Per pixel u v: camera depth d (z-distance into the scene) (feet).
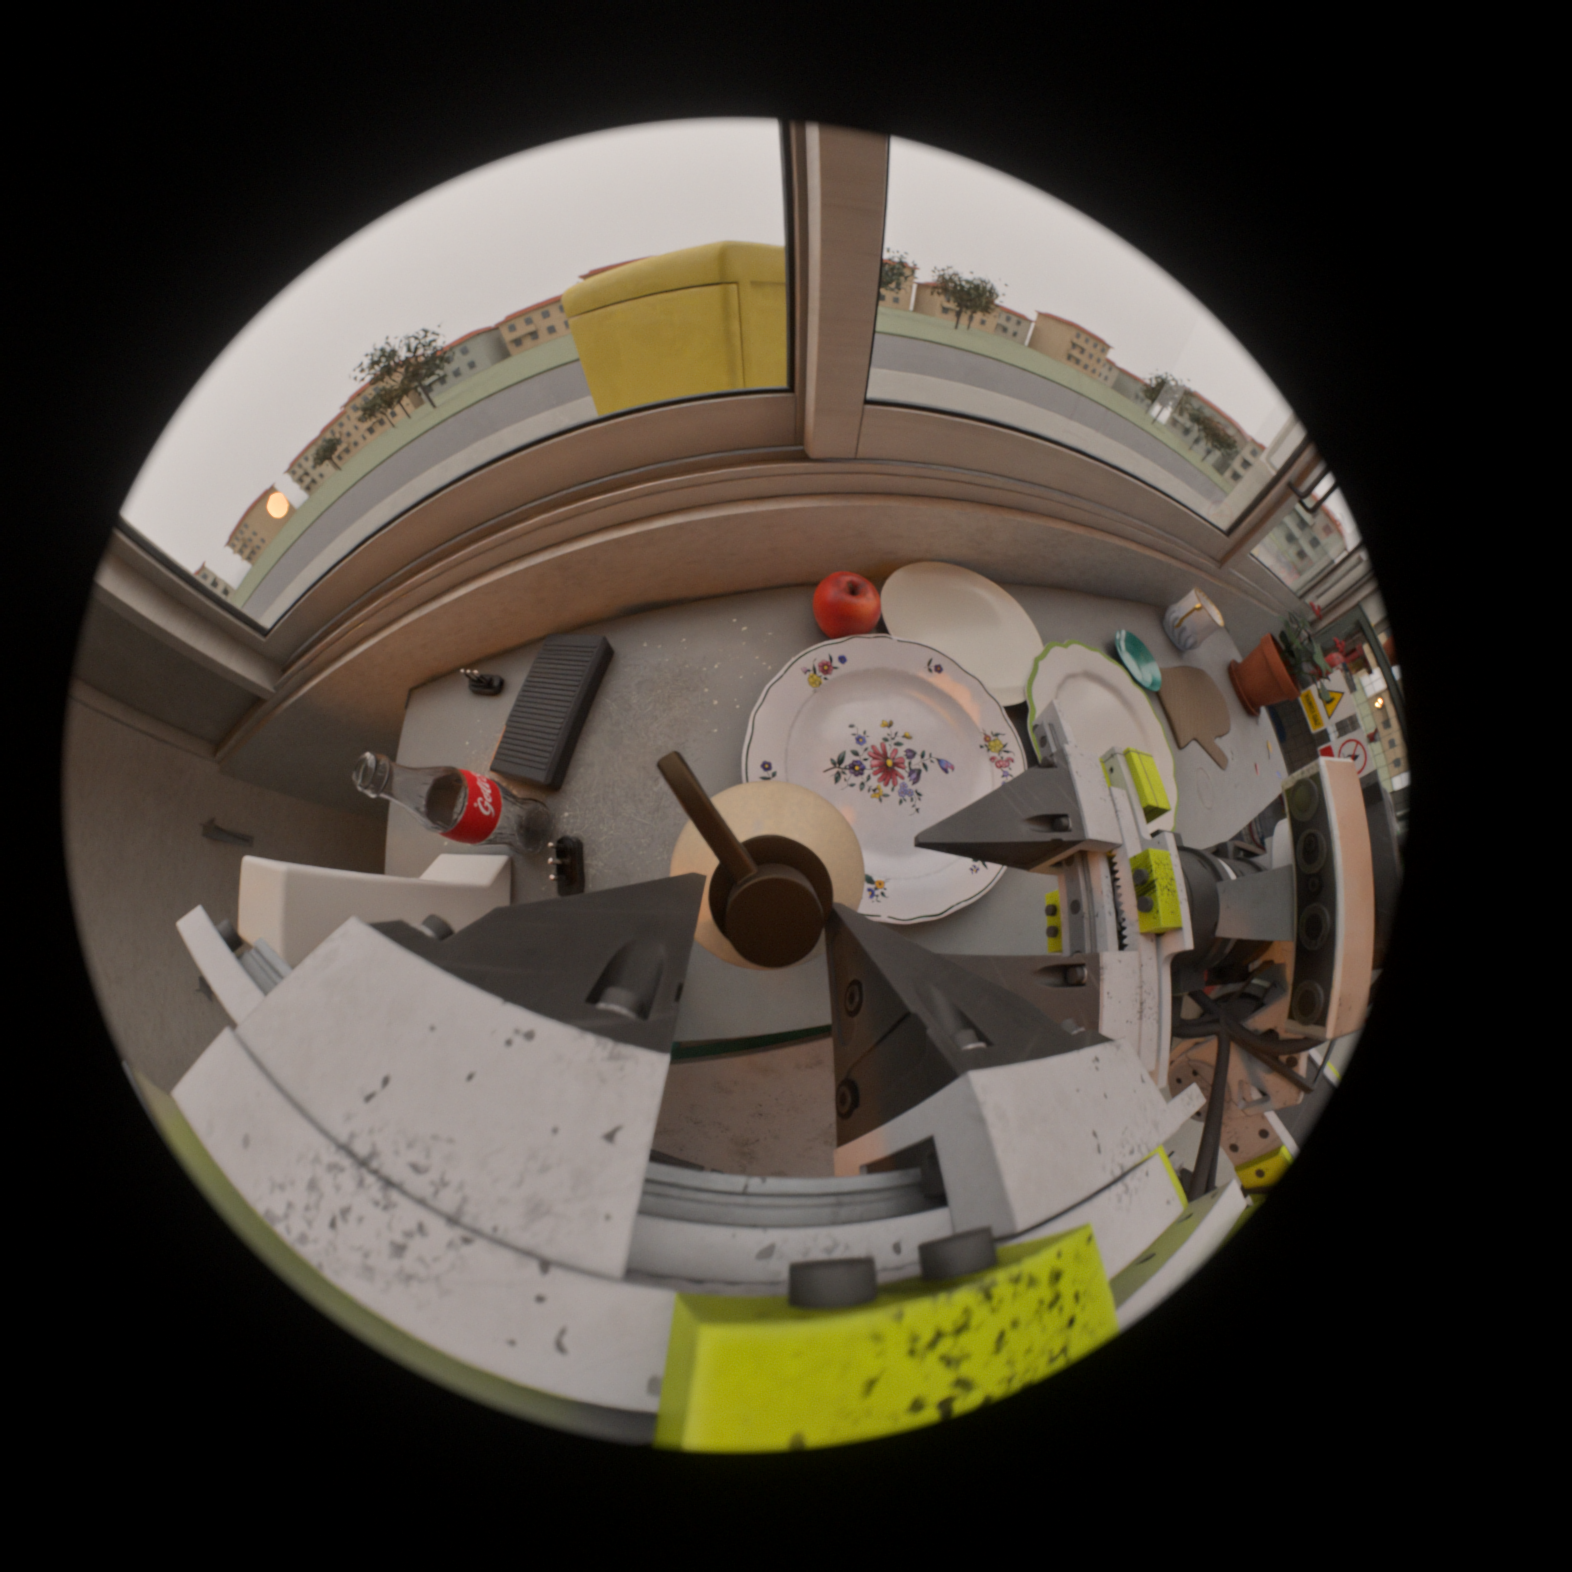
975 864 0.768
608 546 0.912
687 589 1.155
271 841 1.551
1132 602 1.058
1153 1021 0.166
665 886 0.252
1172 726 0.846
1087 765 0.330
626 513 0.871
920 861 0.818
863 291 0.287
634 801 0.955
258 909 0.260
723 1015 0.779
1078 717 0.883
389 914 0.485
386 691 1.206
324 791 1.941
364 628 0.902
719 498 0.874
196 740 0.791
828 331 0.404
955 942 0.777
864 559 1.085
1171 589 0.954
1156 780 0.292
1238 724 0.801
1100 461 0.570
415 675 1.188
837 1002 0.228
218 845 0.994
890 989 0.169
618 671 1.084
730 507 0.885
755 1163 0.815
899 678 0.943
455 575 0.885
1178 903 0.194
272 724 1.004
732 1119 0.879
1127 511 0.709
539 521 0.824
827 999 0.771
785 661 1.043
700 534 0.934
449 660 1.182
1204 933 0.181
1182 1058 0.192
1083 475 0.643
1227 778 0.748
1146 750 0.827
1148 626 1.011
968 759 0.879
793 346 0.509
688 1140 0.859
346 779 1.871
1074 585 1.115
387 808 2.648
